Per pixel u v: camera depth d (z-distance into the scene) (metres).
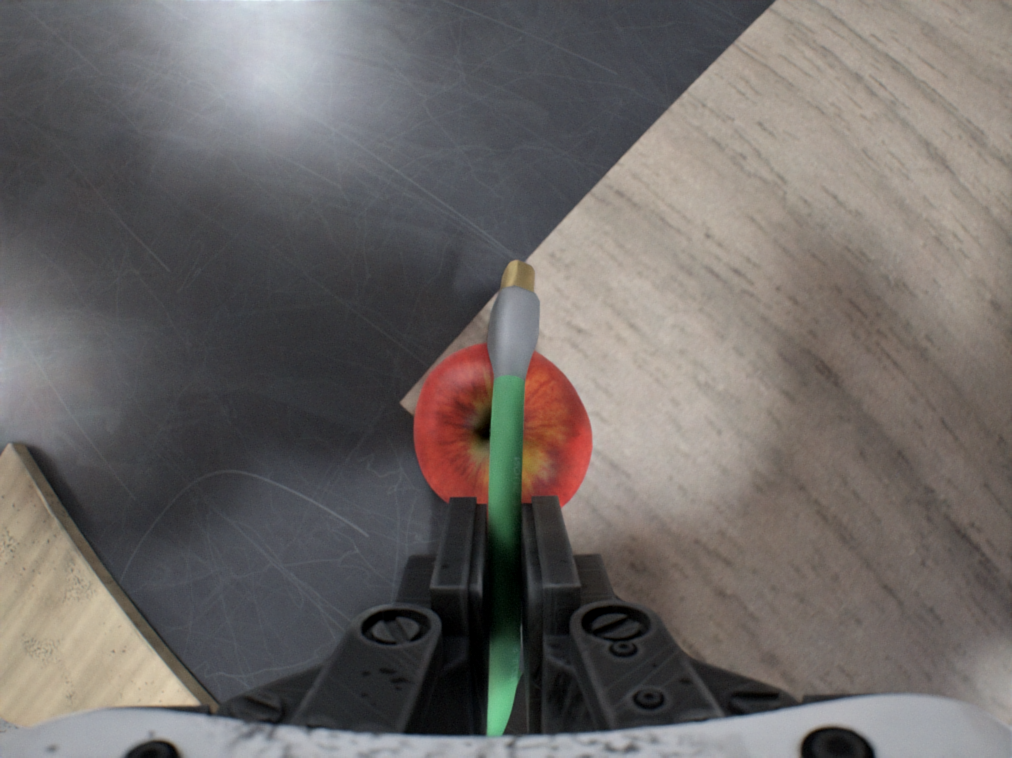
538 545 0.096
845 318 0.257
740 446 0.253
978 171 0.260
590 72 0.287
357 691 0.062
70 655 0.252
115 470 0.279
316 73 0.302
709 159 0.274
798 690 0.233
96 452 0.282
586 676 0.067
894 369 0.251
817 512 0.245
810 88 0.275
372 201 0.286
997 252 0.253
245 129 0.301
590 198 0.276
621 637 0.073
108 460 0.280
